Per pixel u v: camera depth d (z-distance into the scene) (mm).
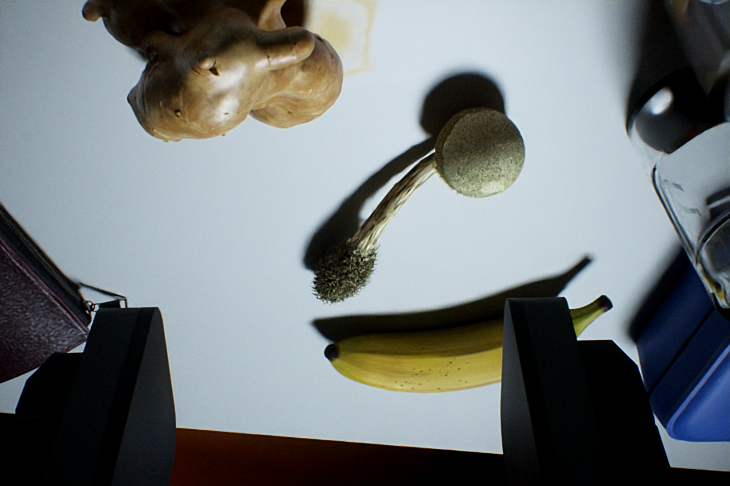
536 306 138
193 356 716
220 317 695
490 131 590
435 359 722
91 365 131
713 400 734
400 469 1376
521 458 130
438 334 738
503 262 713
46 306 625
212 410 760
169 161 598
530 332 134
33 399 133
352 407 790
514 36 586
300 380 756
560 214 691
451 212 670
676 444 921
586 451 117
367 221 638
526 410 125
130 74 554
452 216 673
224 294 680
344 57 573
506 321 142
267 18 486
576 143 651
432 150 631
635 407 129
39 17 521
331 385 767
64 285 629
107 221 619
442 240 686
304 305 703
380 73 585
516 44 590
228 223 639
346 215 654
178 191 614
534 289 738
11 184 587
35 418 130
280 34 468
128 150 587
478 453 1792
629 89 629
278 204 637
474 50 587
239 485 1268
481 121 594
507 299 141
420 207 662
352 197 645
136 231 629
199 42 460
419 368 722
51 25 525
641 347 790
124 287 659
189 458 1240
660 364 763
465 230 684
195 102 469
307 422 792
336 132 607
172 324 690
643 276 753
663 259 744
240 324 703
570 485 113
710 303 718
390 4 556
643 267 746
